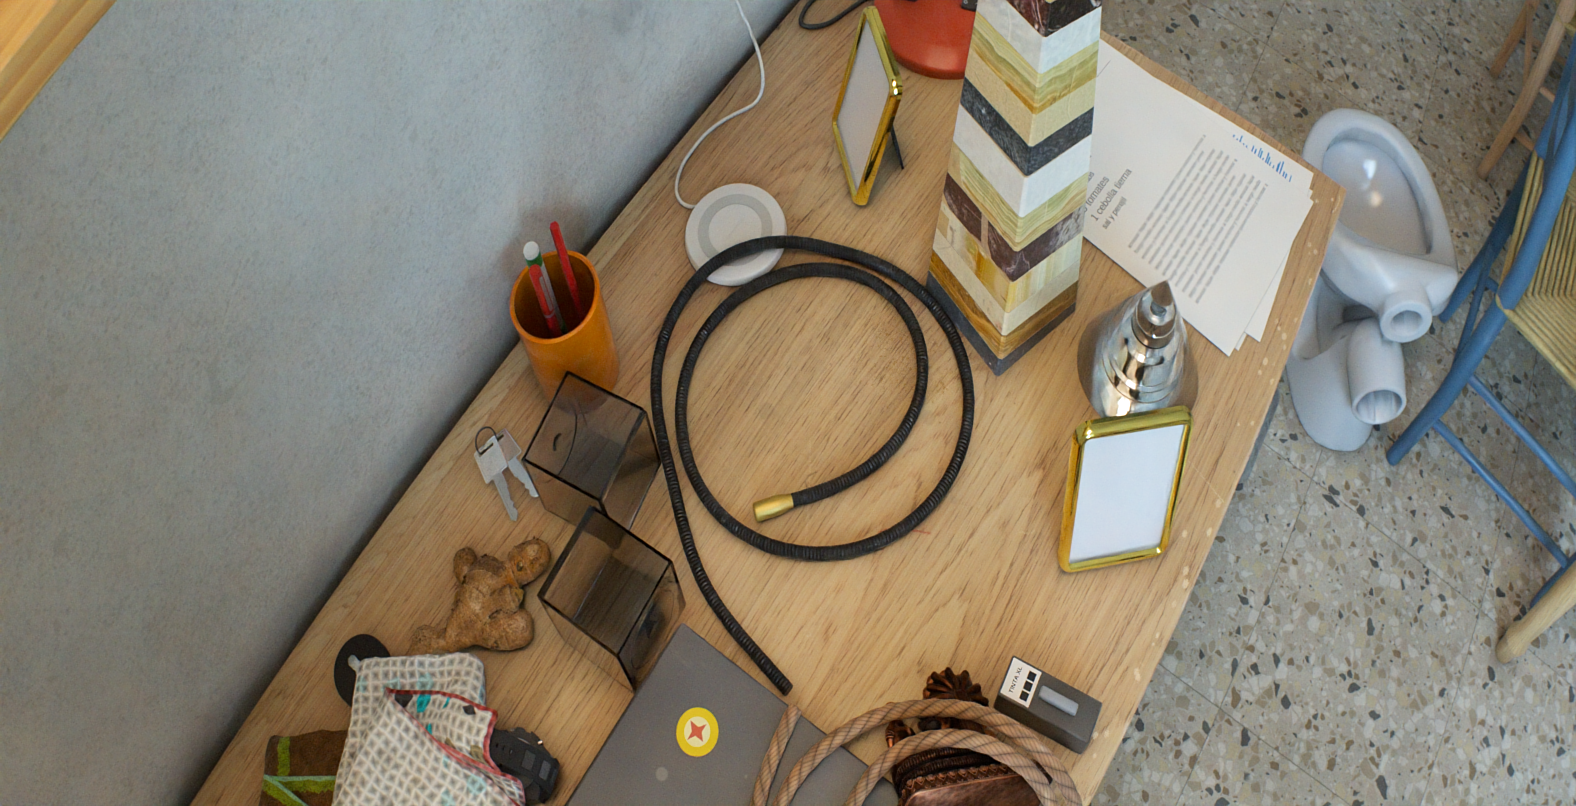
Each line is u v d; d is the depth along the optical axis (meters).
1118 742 0.801
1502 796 1.405
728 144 1.083
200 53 0.573
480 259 0.918
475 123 0.837
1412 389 1.750
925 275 1.000
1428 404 1.550
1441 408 1.517
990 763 0.752
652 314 0.999
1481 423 1.707
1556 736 1.432
